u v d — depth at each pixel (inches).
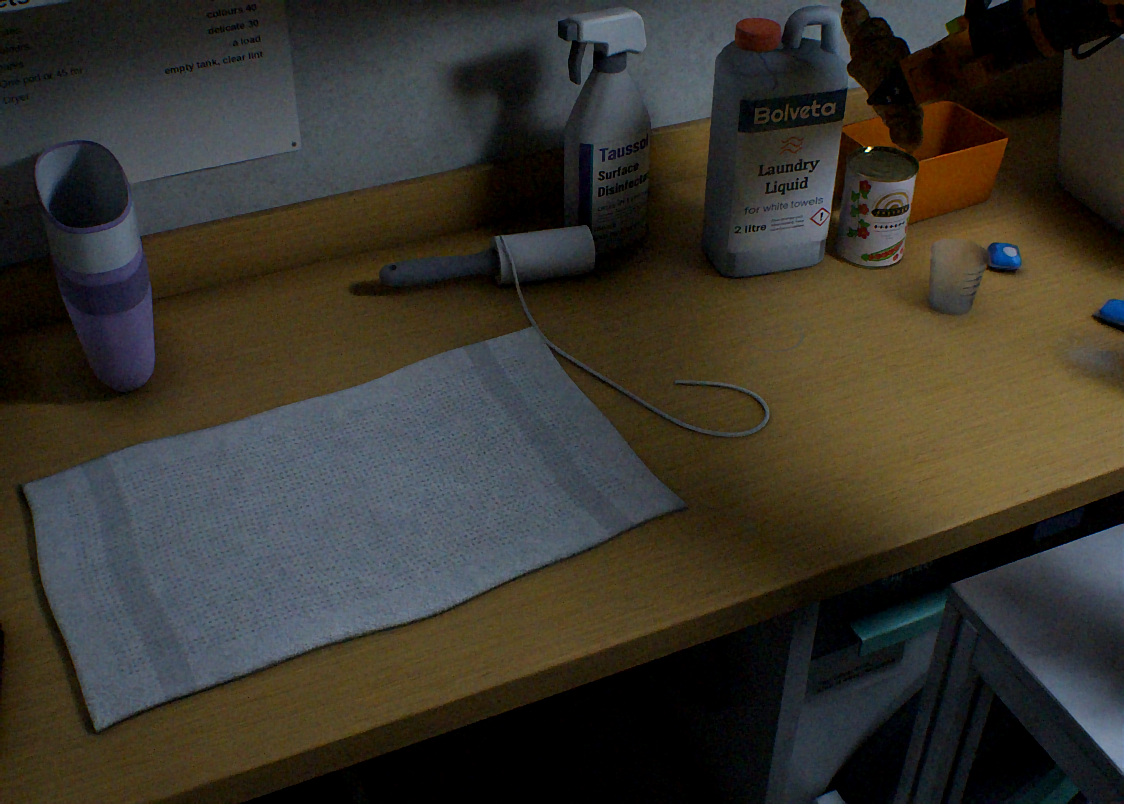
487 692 40.46
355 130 56.67
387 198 58.33
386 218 58.87
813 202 56.50
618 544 45.18
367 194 57.84
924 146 64.95
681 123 63.21
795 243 57.49
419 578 43.65
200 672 40.45
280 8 52.14
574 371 52.68
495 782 72.52
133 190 54.02
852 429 50.00
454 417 50.16
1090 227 61.60
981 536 47.05
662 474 47.97
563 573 44.11
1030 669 39.03
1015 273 58.46
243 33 52.08
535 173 60.80
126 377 49.80
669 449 49.04
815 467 48.31
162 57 51.27
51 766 37.92
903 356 53.60
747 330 54.92
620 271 58.30
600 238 58.61
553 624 42.36
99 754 38.28
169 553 44.47
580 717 65.57
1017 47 45.13
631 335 54.59
